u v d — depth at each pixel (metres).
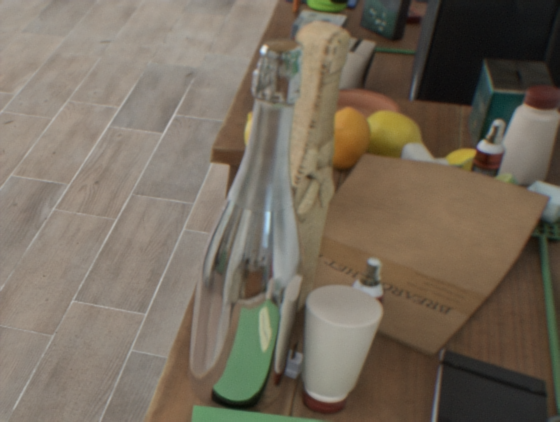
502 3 1.398
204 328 0.860
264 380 0.870
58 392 2.289
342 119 1.213
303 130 0.868
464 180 1.117
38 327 2.493
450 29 1.439
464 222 1.103
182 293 2.605
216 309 0.838
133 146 3.299
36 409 2.243
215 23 4.210
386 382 0.929
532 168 1.213
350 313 0.831
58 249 2.789
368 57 1.756
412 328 0.988
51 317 2.527
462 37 1.440
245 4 4.392
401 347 0.971
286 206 0.791
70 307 2.561
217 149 1.646
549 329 0.981
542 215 1.147
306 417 0.891
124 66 3.852
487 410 0.868
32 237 2.843
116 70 3.822
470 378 0.906
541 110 1.181
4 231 2.872
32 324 2.504
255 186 0.782
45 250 2.786
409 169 1.157
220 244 0.814
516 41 1.420
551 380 0.929
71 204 2.993
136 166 3.184
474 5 1.411
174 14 4.308
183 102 3.574
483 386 0.898
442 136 1.338
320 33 0.827
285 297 0.822
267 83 0.737
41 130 3.408
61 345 2.432
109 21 4.253
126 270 2.698
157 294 2.603
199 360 0.884
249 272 0.805
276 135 0.759
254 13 4.299
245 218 0.793
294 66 0.728
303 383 0.929
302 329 0.997
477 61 1.451
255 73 0.750
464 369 0.916
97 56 3.938
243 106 1.771
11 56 3.950
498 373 0.920
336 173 1.260
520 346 0.970
